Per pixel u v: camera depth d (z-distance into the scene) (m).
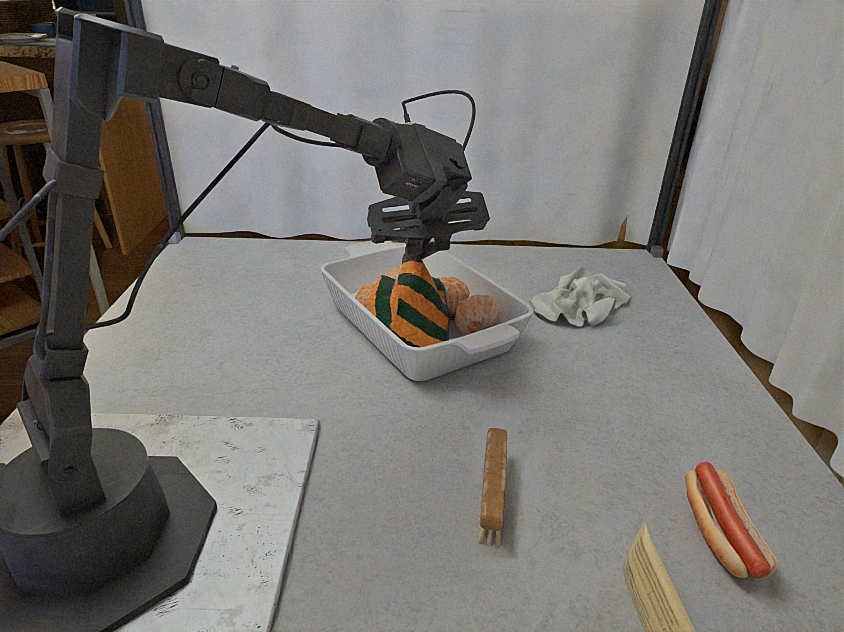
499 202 1.180
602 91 1.061
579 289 0.942
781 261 0.814
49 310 0.446
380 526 0.594
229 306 0.961
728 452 0.698
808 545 0.588
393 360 0.813
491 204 1.183
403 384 0.794
